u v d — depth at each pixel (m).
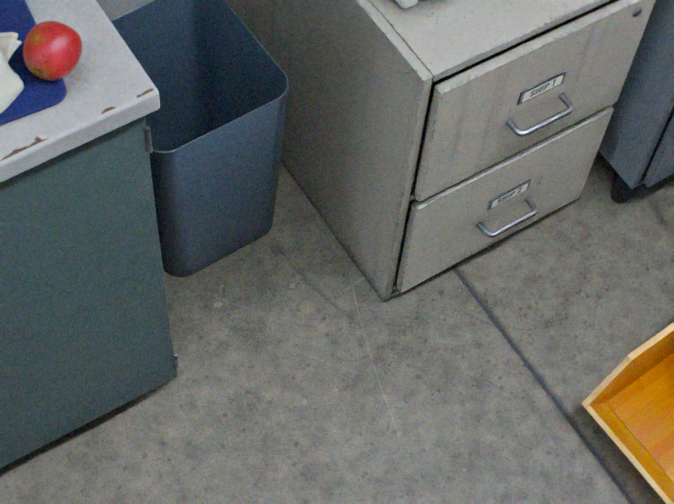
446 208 2.181
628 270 2.477
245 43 2.195
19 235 1.603
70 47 1.451
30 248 1.640
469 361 2.360
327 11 2.015
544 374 2.353
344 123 2.171
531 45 1.901
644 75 2.242
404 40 1.866
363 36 1.939
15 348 1.821
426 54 1.854
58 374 1.958
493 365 2.358
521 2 1.917
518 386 2.338
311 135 2.340
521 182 2.275
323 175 2.382
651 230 2.528
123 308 1.909
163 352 2.104
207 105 2.487
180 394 2.297
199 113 2.509
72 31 1.458
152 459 2.231
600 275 2.468
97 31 1.541
